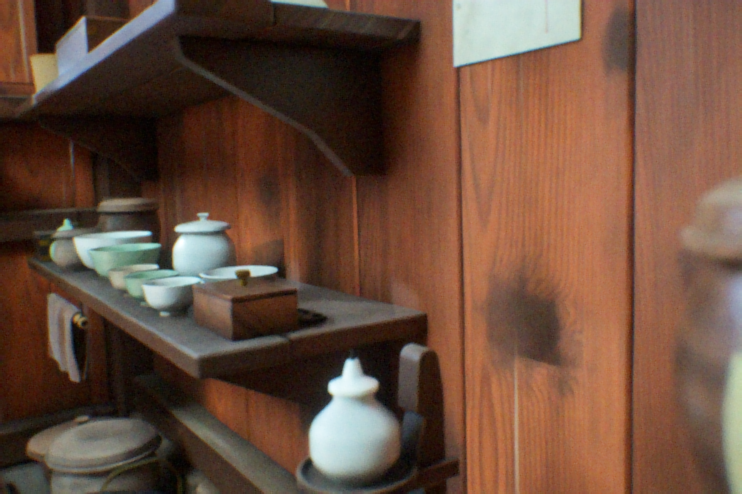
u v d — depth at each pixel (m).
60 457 1.217
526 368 0.665
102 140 1.509
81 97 1.153
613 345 0.578
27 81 1.545
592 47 0.570
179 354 0.667
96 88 1.049
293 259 1.054
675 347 0.259
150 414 1.615
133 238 1.146
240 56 0.721
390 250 0.838
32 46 1.546
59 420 1.669
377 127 0.824
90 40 0.991
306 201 1.003
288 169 1.042
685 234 0.249
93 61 0.856
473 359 0.728
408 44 0.771
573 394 0.619
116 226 1.274
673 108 0.513
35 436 1.492
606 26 0.557
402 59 0.785
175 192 1.507
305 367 0.792
